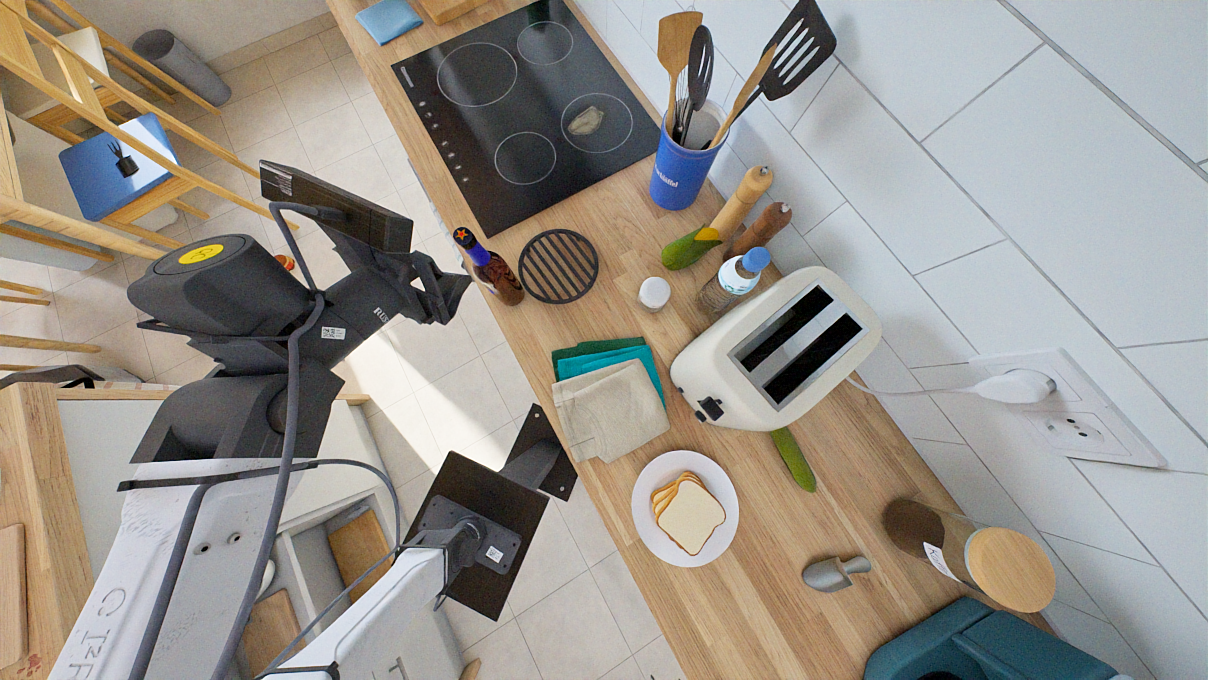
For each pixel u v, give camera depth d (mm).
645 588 506
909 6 297
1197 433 275
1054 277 303
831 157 429
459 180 664
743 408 385
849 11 336
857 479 539
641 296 559
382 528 1203
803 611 498
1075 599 441
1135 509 336
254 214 1687
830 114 403
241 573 185
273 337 205
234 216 1685
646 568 513
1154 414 291
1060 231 285
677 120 523
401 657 972
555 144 681
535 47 739
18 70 863
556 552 1330
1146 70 216
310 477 1008
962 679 443
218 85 1791
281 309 216
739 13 440
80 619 149
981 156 305
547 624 1275
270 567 826
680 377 505
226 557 178
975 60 279
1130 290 268
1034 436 377
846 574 491
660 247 634
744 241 539
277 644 808
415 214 1679
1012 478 433
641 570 512
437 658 1082
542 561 1324
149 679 146
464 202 659
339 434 1200
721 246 633
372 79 730
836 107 393
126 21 1581
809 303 447
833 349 409
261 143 1783
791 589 505
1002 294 343
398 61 741
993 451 437
